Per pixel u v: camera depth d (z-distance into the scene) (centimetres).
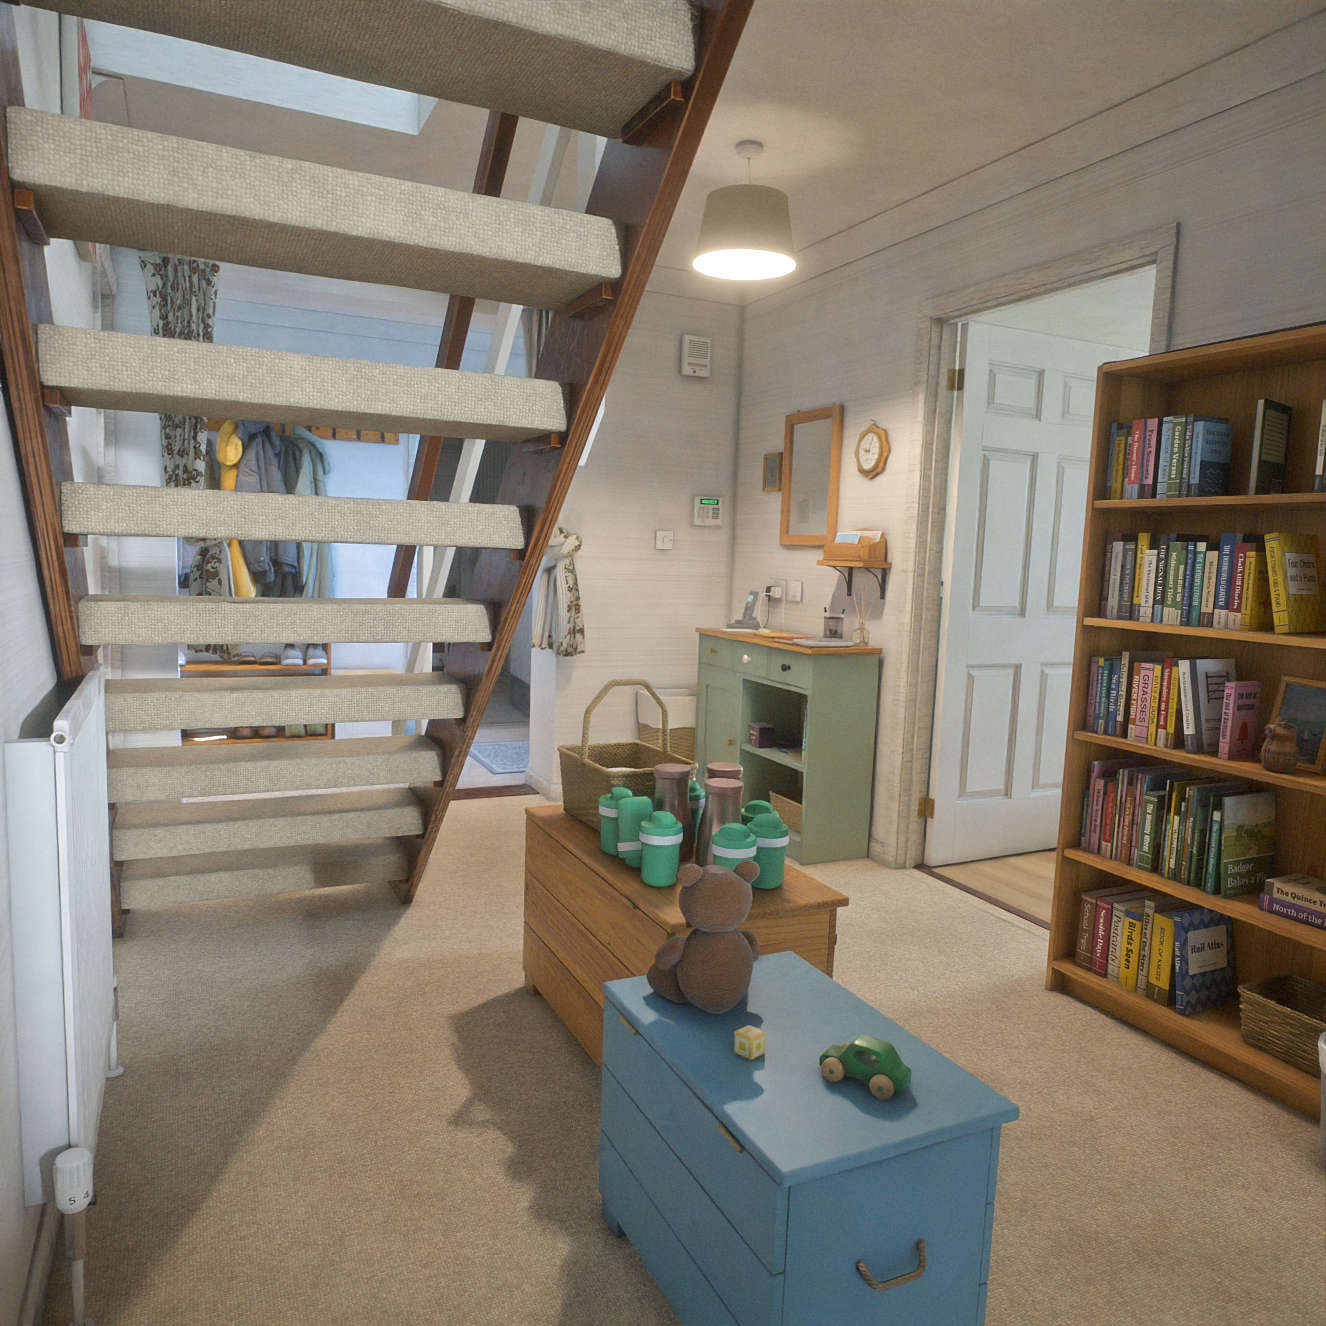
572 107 137.3
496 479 886.1
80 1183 138.1
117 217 127.8
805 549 421.9
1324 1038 193.4
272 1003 245.5
